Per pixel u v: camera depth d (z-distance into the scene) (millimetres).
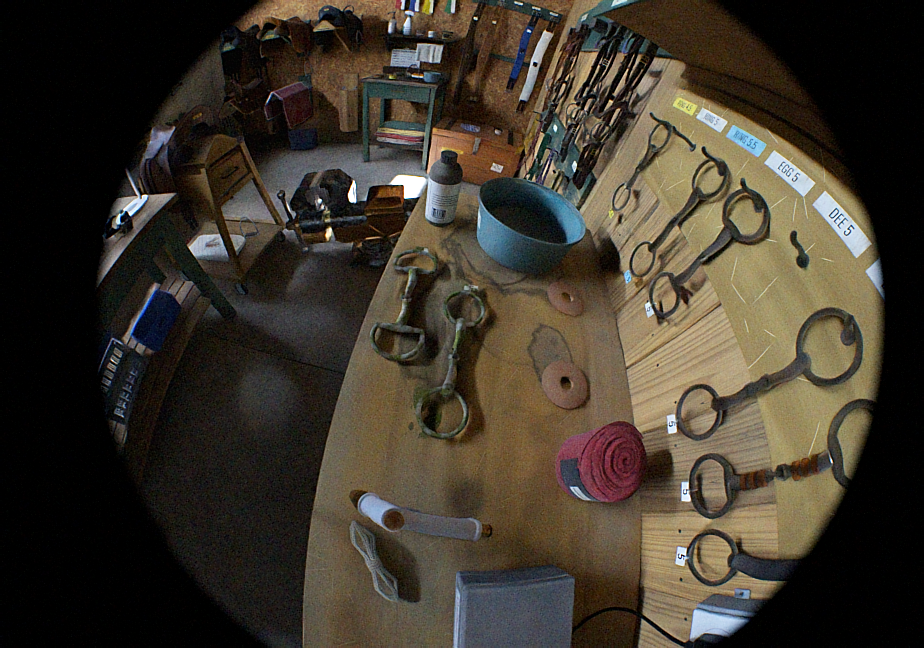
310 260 1419
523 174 1976
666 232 370
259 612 400
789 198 160
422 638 171
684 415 311
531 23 1315
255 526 633
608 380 449
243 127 1892
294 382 1034
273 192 1681
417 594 208
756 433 192
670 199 380
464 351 411
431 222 542
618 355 487
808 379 135
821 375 121
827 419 104
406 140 2091
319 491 249
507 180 557
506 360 421
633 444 273
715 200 279
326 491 252
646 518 308
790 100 115
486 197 542
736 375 241
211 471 666
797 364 142
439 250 518
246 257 1115
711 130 267
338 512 242
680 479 279
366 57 1575
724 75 205
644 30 230
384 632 165
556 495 320
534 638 155
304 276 1348
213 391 853
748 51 100
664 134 385
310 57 1440
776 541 109
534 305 500
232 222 1212
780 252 180
